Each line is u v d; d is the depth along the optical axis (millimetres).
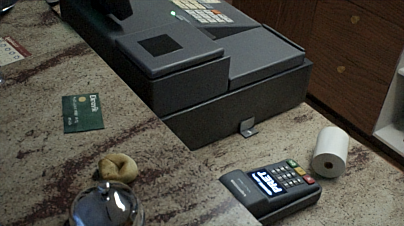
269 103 999
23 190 575
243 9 2799
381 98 2170
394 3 1965
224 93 908
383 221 827
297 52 984
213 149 948
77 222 502
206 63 835
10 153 623
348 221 823
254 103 968
